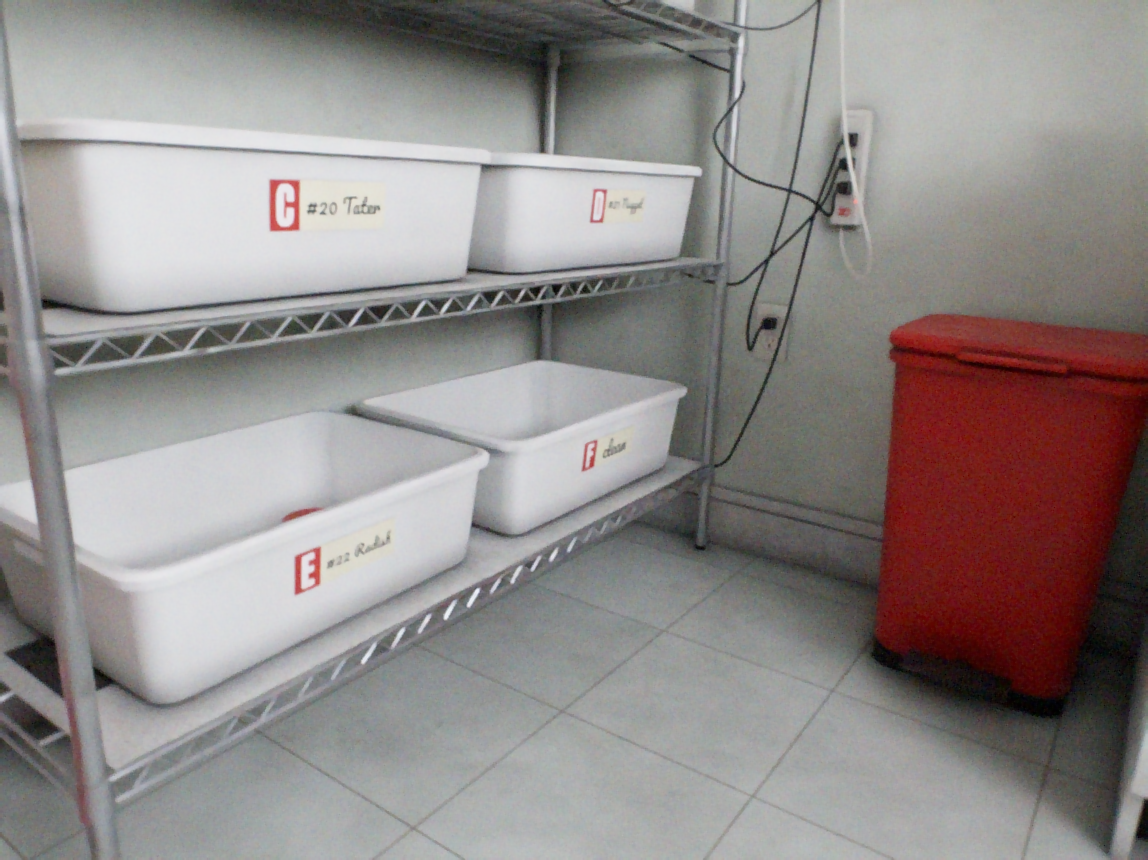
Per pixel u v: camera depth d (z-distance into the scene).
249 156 0.845
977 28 1.406
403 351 1.668
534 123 1.863
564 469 1.426
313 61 1.384
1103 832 1.048
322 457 1.443
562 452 1.406
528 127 1.849
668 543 1.879
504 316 1.901
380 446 1.369
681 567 1.761
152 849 0.975
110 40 1.125
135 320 0.773
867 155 1.535
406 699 1.280
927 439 1.276
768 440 1.781
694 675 1.369
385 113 1.524
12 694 0.932
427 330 1.712
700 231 1.772
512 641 1.453
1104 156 1.341
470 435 1.336
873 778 1.137
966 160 1.457
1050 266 1.417
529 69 1.817
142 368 1.245
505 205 1.224
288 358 1.451
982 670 1.293
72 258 0.786
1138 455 1.399
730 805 1.079
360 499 1.043
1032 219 1.418
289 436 1.395
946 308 1.525
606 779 1.120
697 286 1.802
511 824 1.035
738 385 1.795
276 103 1.343
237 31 1.268
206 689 0.942
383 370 1.635
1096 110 1.335
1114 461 1.146
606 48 1.811
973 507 1.261
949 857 1.002
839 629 1.528
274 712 0.953
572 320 2.009
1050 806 1.092
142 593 0.843
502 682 1.332
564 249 1.325
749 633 1.505
